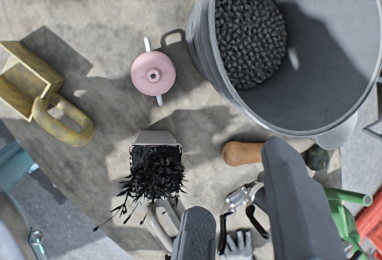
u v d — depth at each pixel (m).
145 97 0.408
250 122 0.468
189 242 0.131
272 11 0.371
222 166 0.503
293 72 0.366
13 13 0.291
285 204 0.072
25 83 0.347
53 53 0.341
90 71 0.369
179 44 0.378
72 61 0.355
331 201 0.498
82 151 0.430
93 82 0.378
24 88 0.350
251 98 0.358
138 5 0.337
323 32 0.292
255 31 0.373
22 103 0.330
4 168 0.609
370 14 0.193
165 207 0.509
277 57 0.402
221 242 0.429
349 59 0.251
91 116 0.404
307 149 0.531
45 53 0.338
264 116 0.251
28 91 0.354
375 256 3.059
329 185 0.613
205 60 0.220
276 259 0.062
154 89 0.309
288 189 0.075
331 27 0.272
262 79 0.421
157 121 0.432
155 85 0.304
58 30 0.326
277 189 0.080
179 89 0.413
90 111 0.399
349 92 0.241
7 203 0.294
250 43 0.393
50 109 0.382
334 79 0.273
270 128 0.210
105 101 0.397
